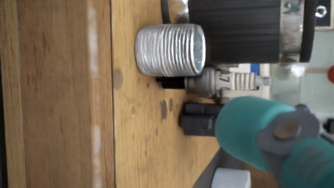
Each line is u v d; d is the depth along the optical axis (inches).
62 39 6.00
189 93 8.28
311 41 8.12
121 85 6.80
